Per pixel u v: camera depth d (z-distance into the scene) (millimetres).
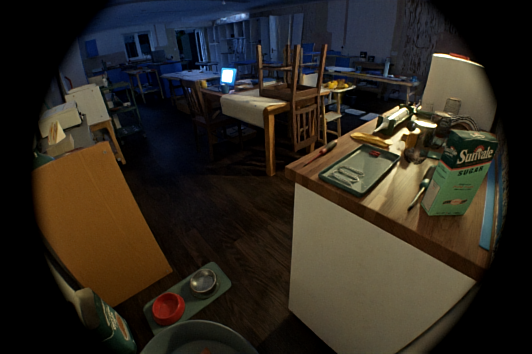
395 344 526
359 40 5019
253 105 1757
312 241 631
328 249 588
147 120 4004
